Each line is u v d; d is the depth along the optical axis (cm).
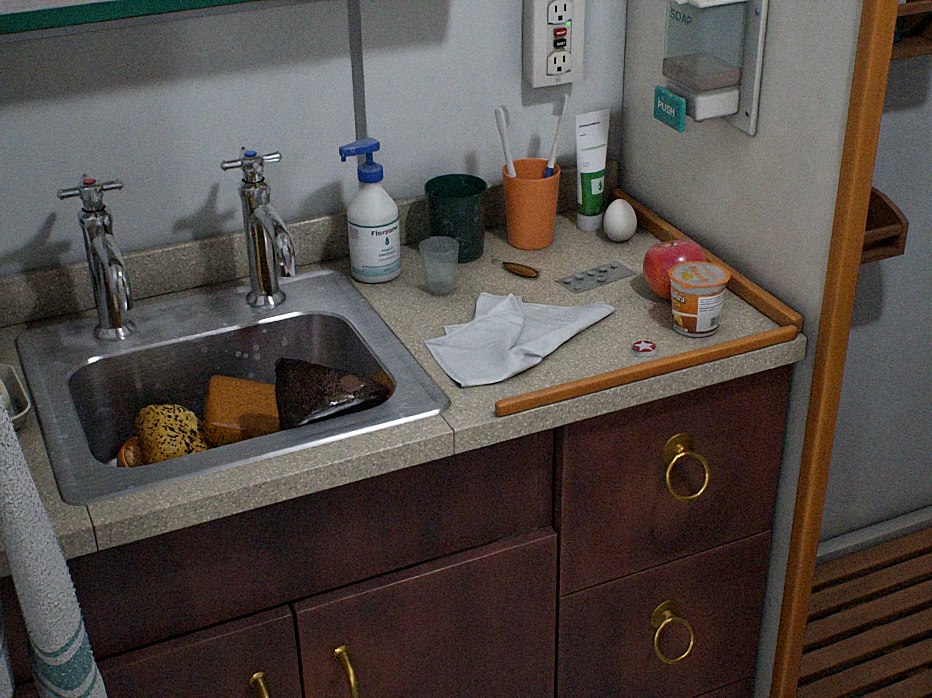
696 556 156.9
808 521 155.4
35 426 132.9
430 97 162.4
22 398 134.0
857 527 238.2
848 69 131.1
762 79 144.7
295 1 149.5
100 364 144.9
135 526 120.2
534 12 159.2
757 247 152.8
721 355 141.6
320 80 155.3
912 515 241.3
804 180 141.8
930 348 223.9
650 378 138.9
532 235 165.4
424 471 135.5
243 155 146.3
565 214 176.2
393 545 138.4
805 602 162.4
